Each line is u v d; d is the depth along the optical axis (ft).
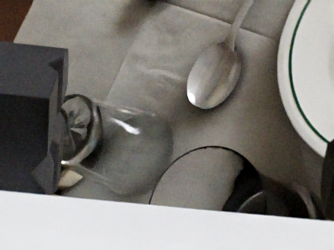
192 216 0.165
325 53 2.125
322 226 0.167
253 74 2.265
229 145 2.248
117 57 2.570
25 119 0.275
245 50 2.302
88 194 2.487
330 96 2.081
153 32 2.514
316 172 2.077
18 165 0.283
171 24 2.481
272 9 2.287
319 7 2.151
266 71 2.244
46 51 0.307
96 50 2.630
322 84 2.101
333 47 2.119
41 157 0.282
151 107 2.439
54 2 2.806
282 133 2.163
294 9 2.174
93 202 0.167
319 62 2.123
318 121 2.059
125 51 2.558
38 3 2.852
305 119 2.072
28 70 0.290
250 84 2.262
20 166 0.283
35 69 0.291
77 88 2.633
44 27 2.800
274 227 0.164
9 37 6.778
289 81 2.129
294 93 2.111
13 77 0.283
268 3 2.300
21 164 0.283
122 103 2.508
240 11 2.287
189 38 2.427
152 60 2.486
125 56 2.552
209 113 2.314
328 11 2.142
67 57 0.319
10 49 0.305
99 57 2.615
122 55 2.561
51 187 0.308
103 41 2.624
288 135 2.152
